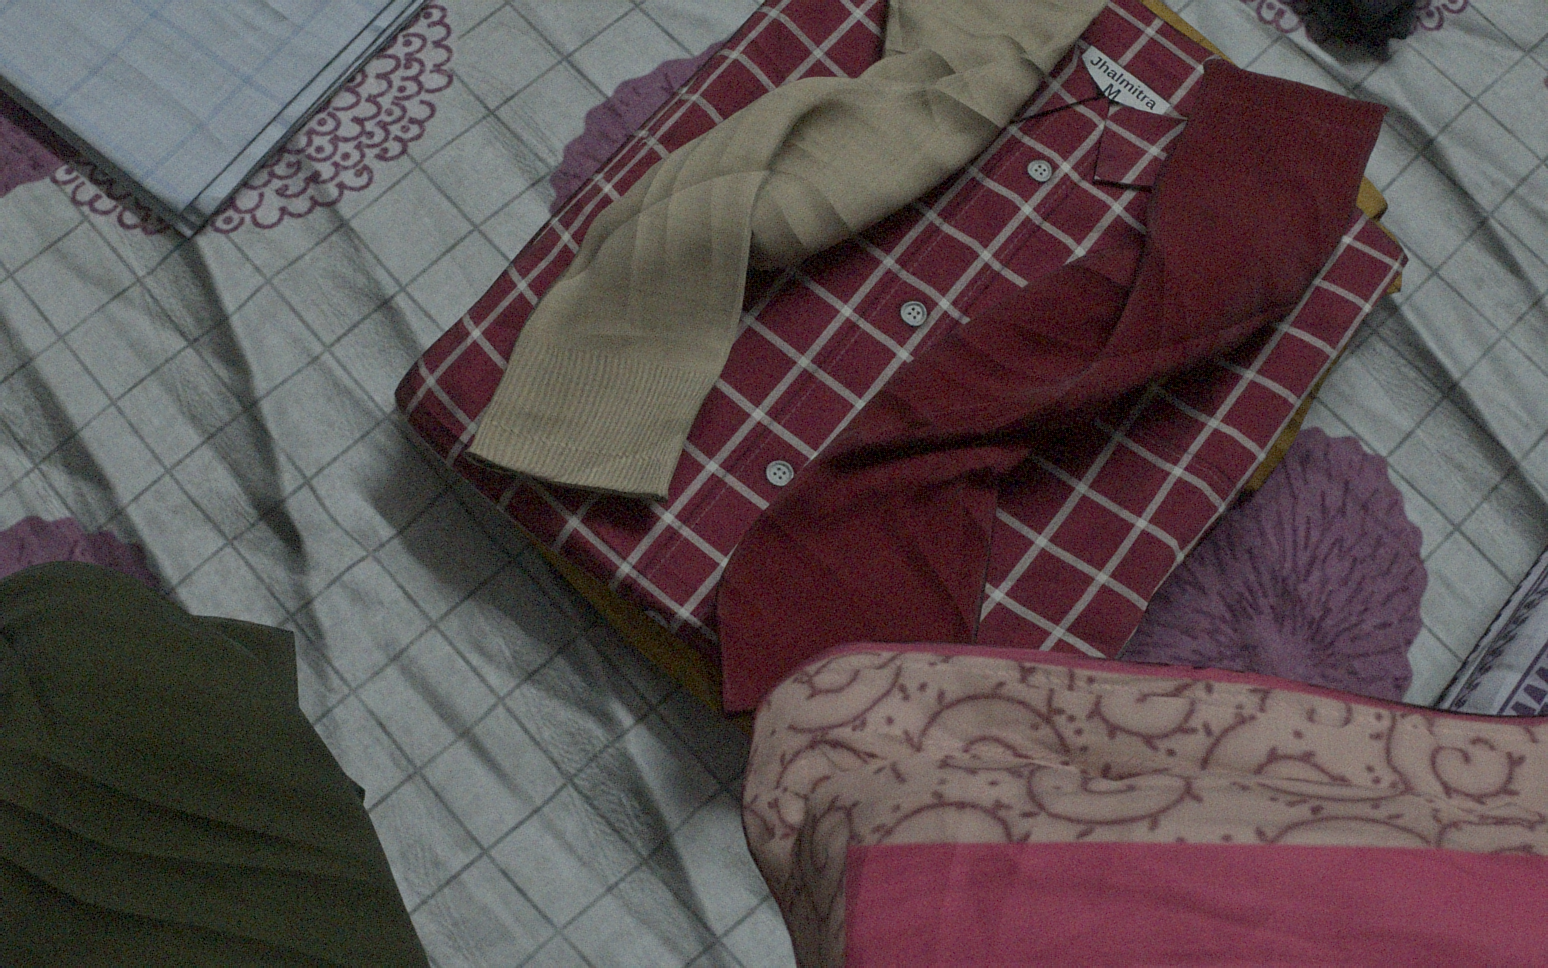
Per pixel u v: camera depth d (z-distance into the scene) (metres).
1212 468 0.606
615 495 0.612
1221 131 0.642
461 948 0.596
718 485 0.617
